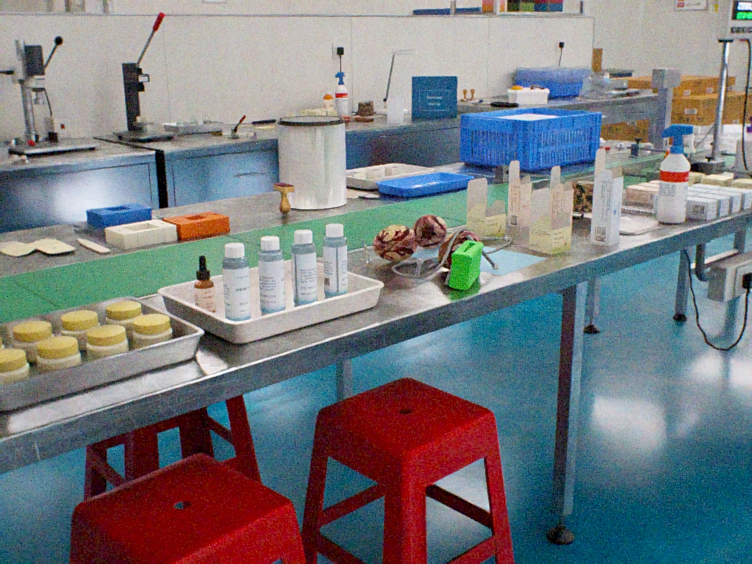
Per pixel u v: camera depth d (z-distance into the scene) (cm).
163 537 134.6
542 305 394.5
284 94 452.0
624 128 742.1
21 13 355.4
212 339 131.0
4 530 219.3
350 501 197.0
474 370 319.8
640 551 208.0
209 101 423.1
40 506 230.3
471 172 283.0
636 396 295.8
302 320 134.7
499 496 181.6
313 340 130.1
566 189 194.4
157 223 195.4
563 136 290.3
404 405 181.3
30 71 332.4
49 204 310.6
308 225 206.7
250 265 171.7
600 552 207.8
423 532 166.3
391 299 149.7
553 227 184.7
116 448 262.2
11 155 305.4
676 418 278.8
